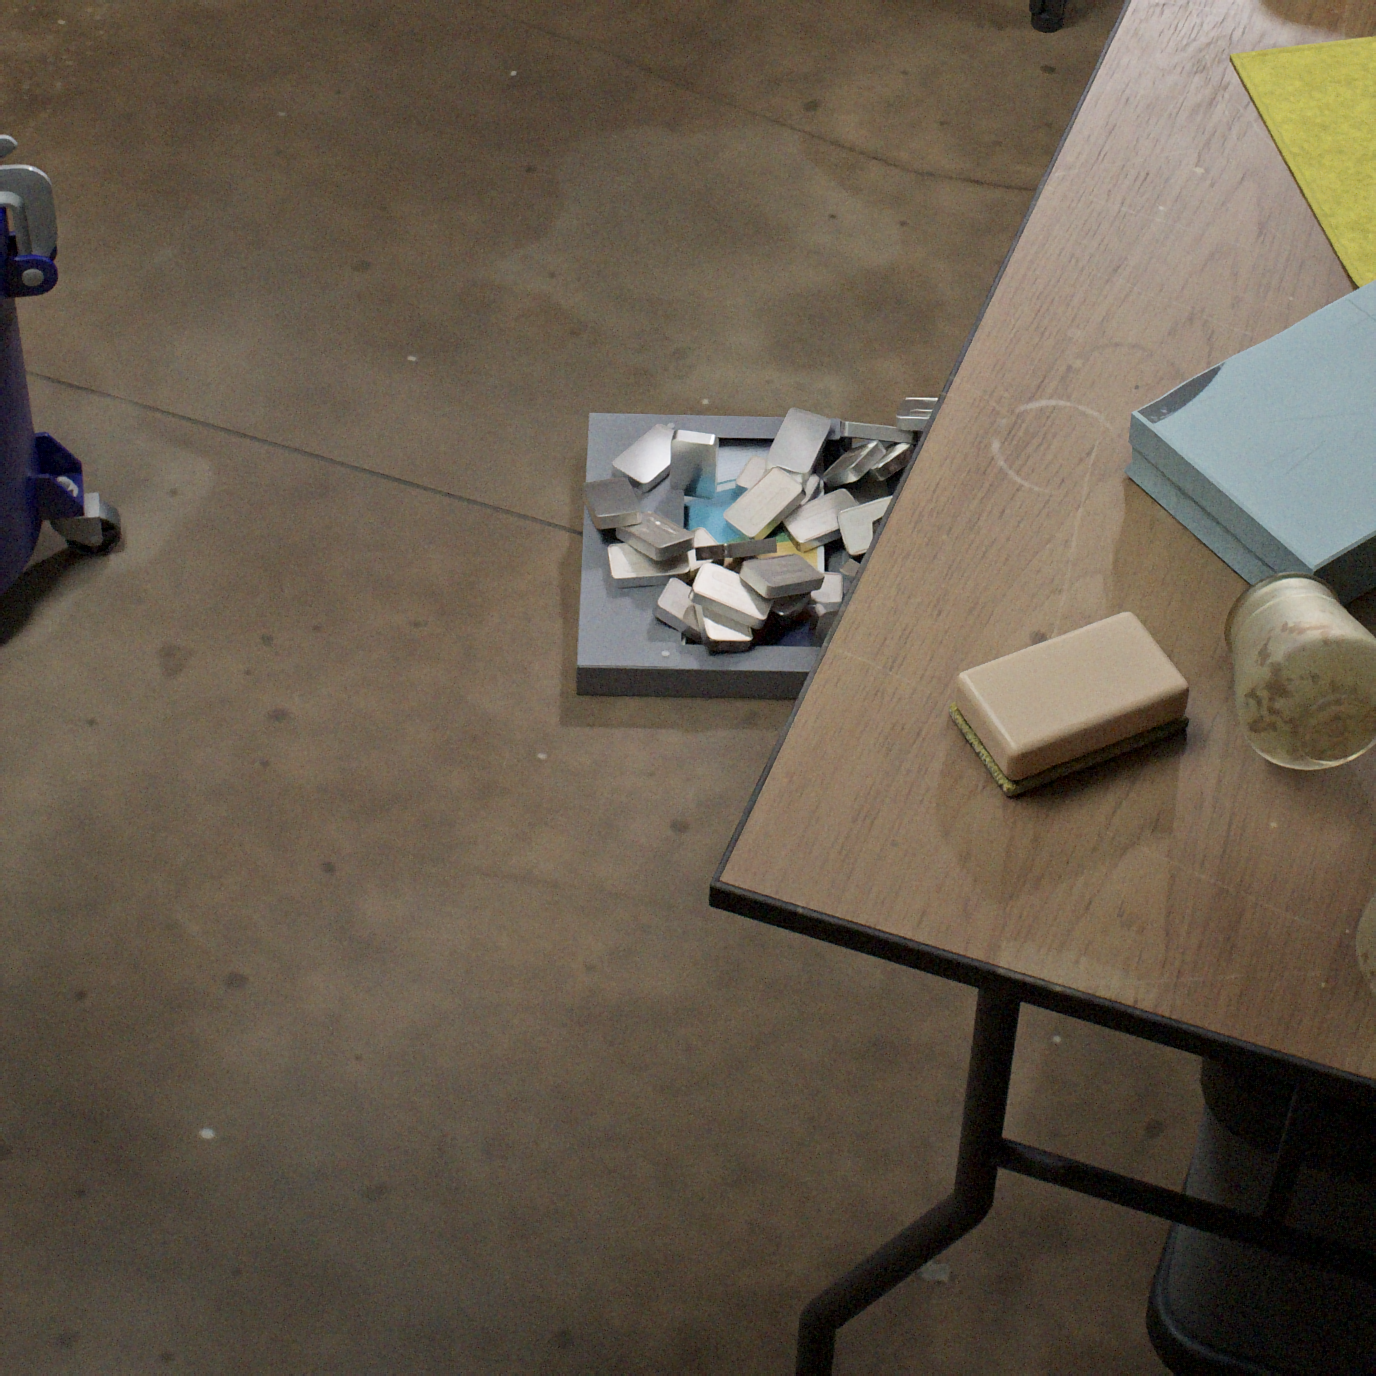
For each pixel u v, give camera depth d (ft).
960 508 6.517
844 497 9.778
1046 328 6.894
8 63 11.175
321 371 10.197
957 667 6.223
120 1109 8.288
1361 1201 7.132
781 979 8.670
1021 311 6.928
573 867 8.897
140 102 11.063
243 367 10.193
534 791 9.075
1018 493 6.553
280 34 11.351
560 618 9.527
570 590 9.606
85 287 10.413
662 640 9.335
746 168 10.967
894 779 6.025
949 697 6.170
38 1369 7.766
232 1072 8.383
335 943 8.683
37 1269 7.955
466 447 9.995
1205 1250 7.449
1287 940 5.808
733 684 9.310
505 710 9.274
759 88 11.264
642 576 9.451
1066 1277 8.077
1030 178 10.998
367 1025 8.505
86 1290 7.921
